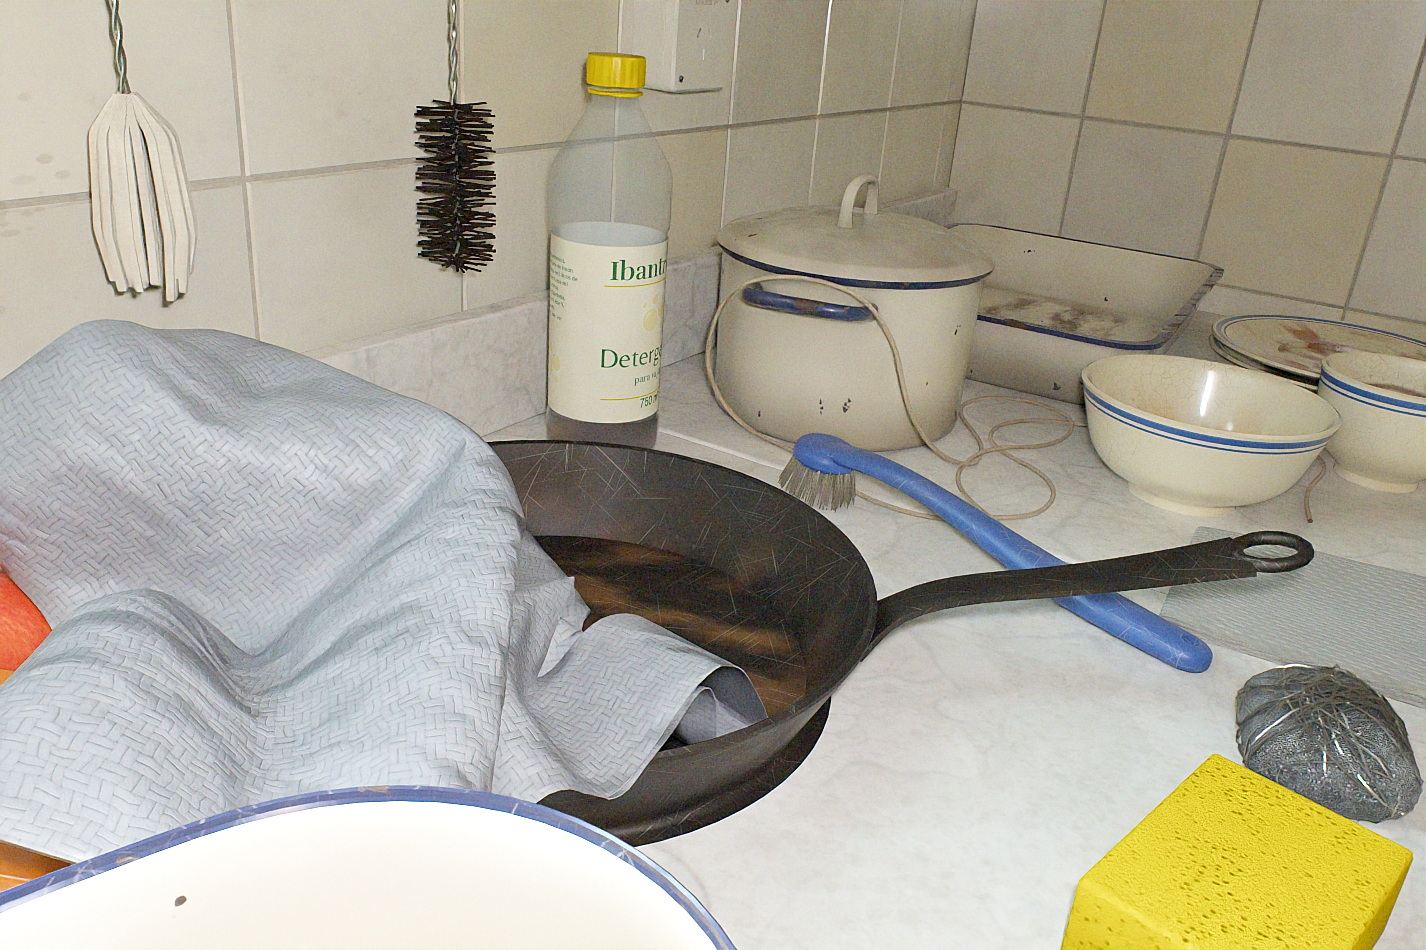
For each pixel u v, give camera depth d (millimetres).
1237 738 470
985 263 742
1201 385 762
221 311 578
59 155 491
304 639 350
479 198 708
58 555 380
